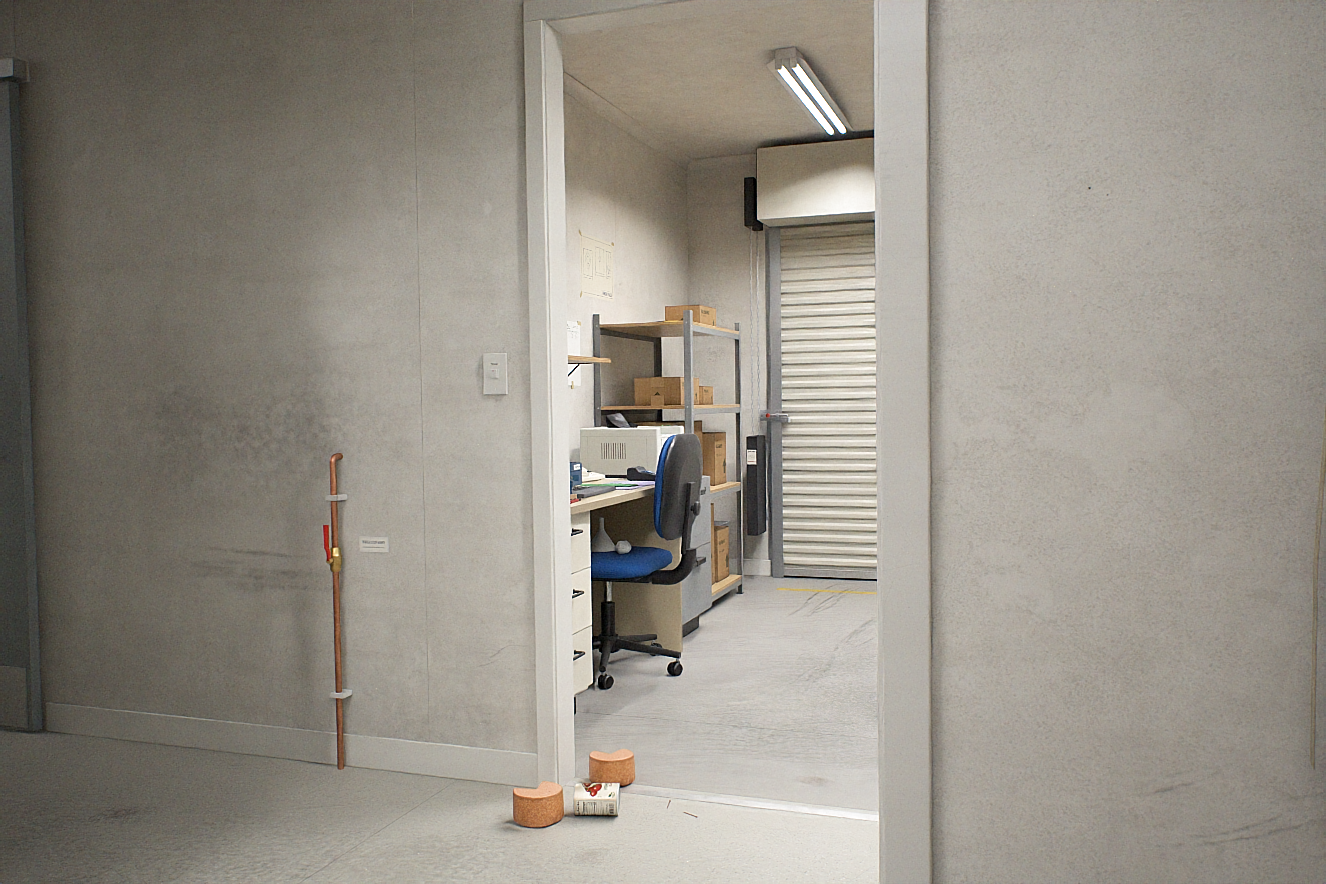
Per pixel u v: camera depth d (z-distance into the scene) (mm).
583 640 3585
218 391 3291
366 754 3153
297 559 3220
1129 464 1158
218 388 3291
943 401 1219
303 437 3194
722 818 2740
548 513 2923
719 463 5752
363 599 3148
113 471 3442
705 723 3552
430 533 3064
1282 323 1104
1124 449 1159
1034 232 1180
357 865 2489
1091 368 1166
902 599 1230
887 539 1233
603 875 2418
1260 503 1118
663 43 4437
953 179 1206
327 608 3192
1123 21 1142
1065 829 1195
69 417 3494
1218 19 1112
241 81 3215
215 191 3263
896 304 1218
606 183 5397
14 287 3479
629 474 4463
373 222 3084
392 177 3057
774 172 6064
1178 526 1144
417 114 3021
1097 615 1175
